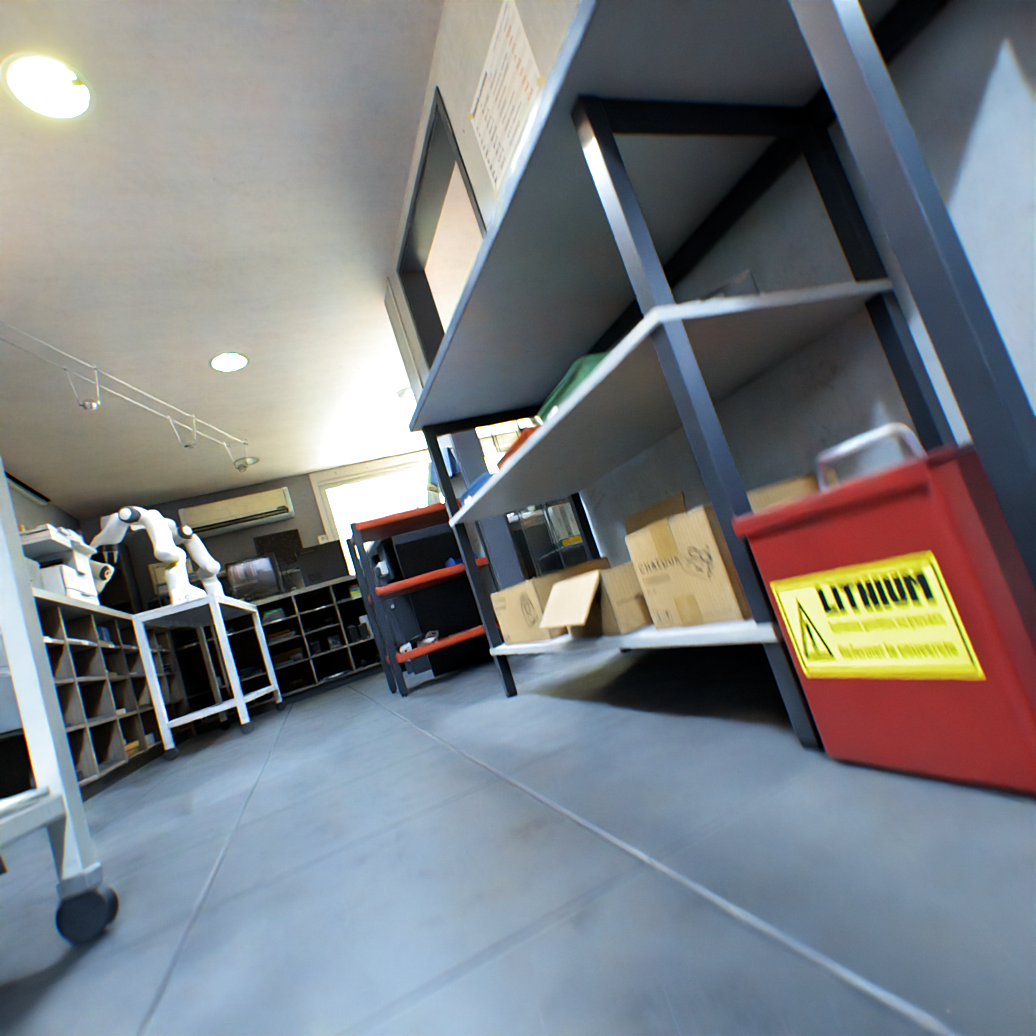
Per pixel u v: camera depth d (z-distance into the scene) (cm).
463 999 43.3
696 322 75.0
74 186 215.0
